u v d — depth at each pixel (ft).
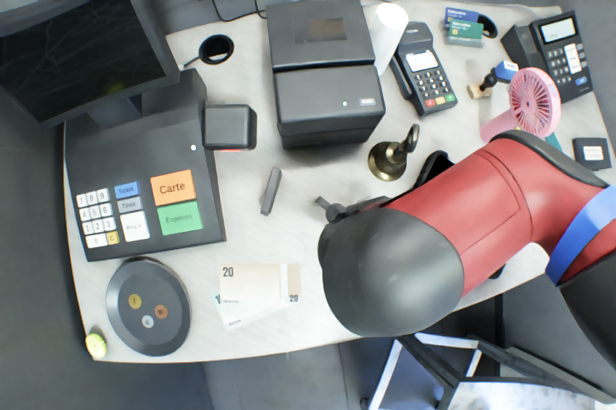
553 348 2.565
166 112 1.575
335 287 0.700
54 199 1.743
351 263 0.667
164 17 1.823
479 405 1.800
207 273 1.714
